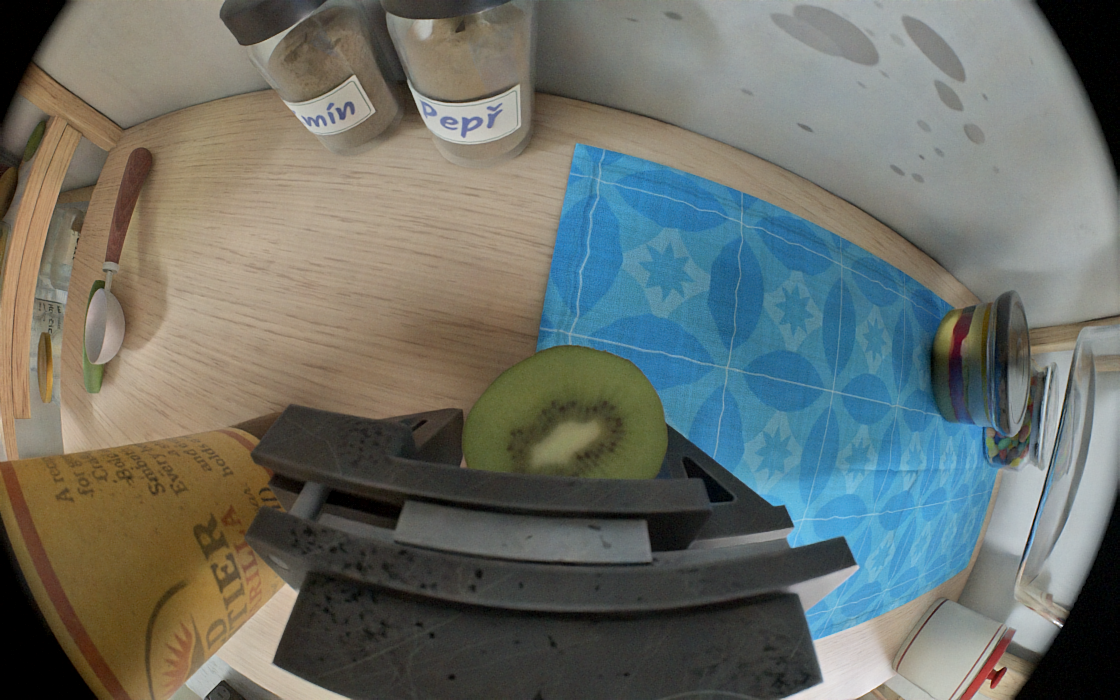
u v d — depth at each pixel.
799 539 0.136
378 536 0.053
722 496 0.088
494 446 0.100
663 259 0.143
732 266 0.144
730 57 0.101
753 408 0.139
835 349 0.144
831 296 0.146
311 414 0.066
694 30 0.094
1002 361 0.081
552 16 0.102
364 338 0.135
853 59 0.073
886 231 0.155
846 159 0.126
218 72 0.116
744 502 0.082
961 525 0.144
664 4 0.086
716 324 0.142
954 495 0.145
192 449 0.063
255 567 0.060
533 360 0.106
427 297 0.138
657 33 0.100
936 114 0.068
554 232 0.142
